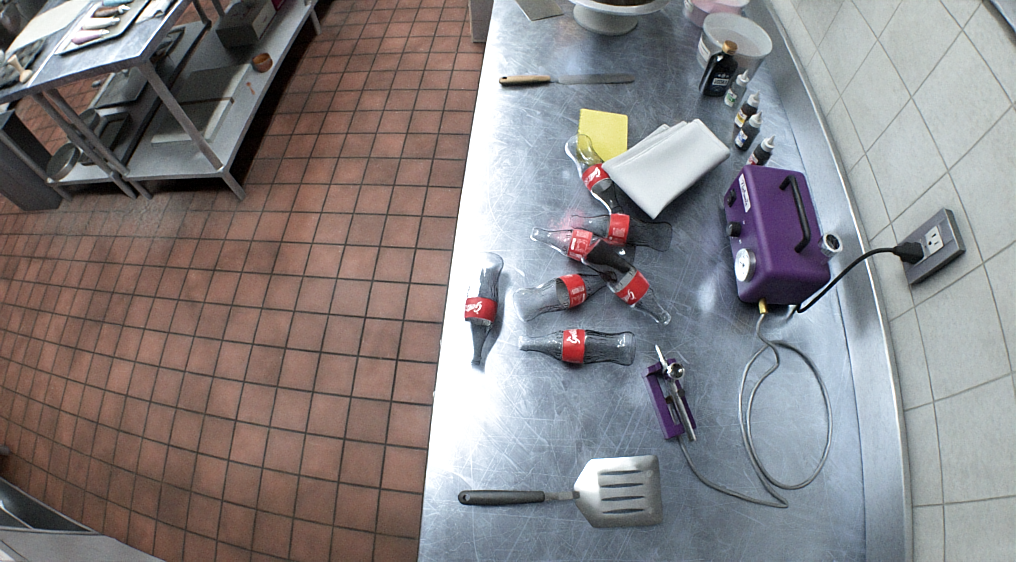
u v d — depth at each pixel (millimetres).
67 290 1732
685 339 722
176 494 1383
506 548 593
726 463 638
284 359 1620
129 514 1330
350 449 1489
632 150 803
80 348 1609
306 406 1548
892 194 624
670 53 1021
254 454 1467
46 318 1665
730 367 701
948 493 436
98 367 1576
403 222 1866
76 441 1430
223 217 1890
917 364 549
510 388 691
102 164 1675
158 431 1480
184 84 1950
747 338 721
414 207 1897
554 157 875
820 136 810
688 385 690
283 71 2303
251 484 1421
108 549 1041
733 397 681
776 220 673
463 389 690
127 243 1841
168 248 1825
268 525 1364
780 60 951
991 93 387
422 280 1757
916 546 469
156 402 1528
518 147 885
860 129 702
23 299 1707
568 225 810
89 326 1655
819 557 565
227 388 1566
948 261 493
